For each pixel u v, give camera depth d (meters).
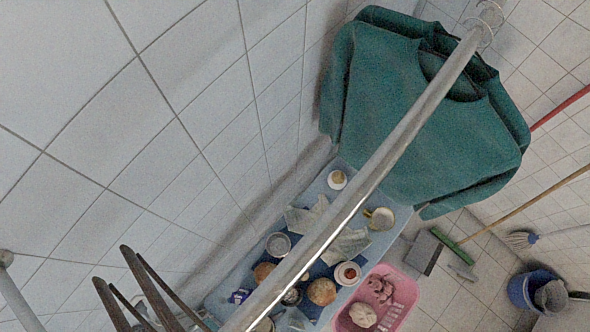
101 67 0.298
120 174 0.447
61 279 0.466
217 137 0.631
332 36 0.744
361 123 0.859
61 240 0.411
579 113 0.943
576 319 1.513
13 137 0.251
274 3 0.471
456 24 1.127
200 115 0.527
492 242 2.010
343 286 1.119
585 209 1.207
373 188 0.318
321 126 1.043
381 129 0.785
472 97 0.525
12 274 0.351
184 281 1.173
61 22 0.225
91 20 0.250
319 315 1.086
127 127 0.397
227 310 1.091
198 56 0.421
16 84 0.223
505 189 1.619
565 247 1.489
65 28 0.232
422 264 1.973
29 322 0.284
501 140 0.503
